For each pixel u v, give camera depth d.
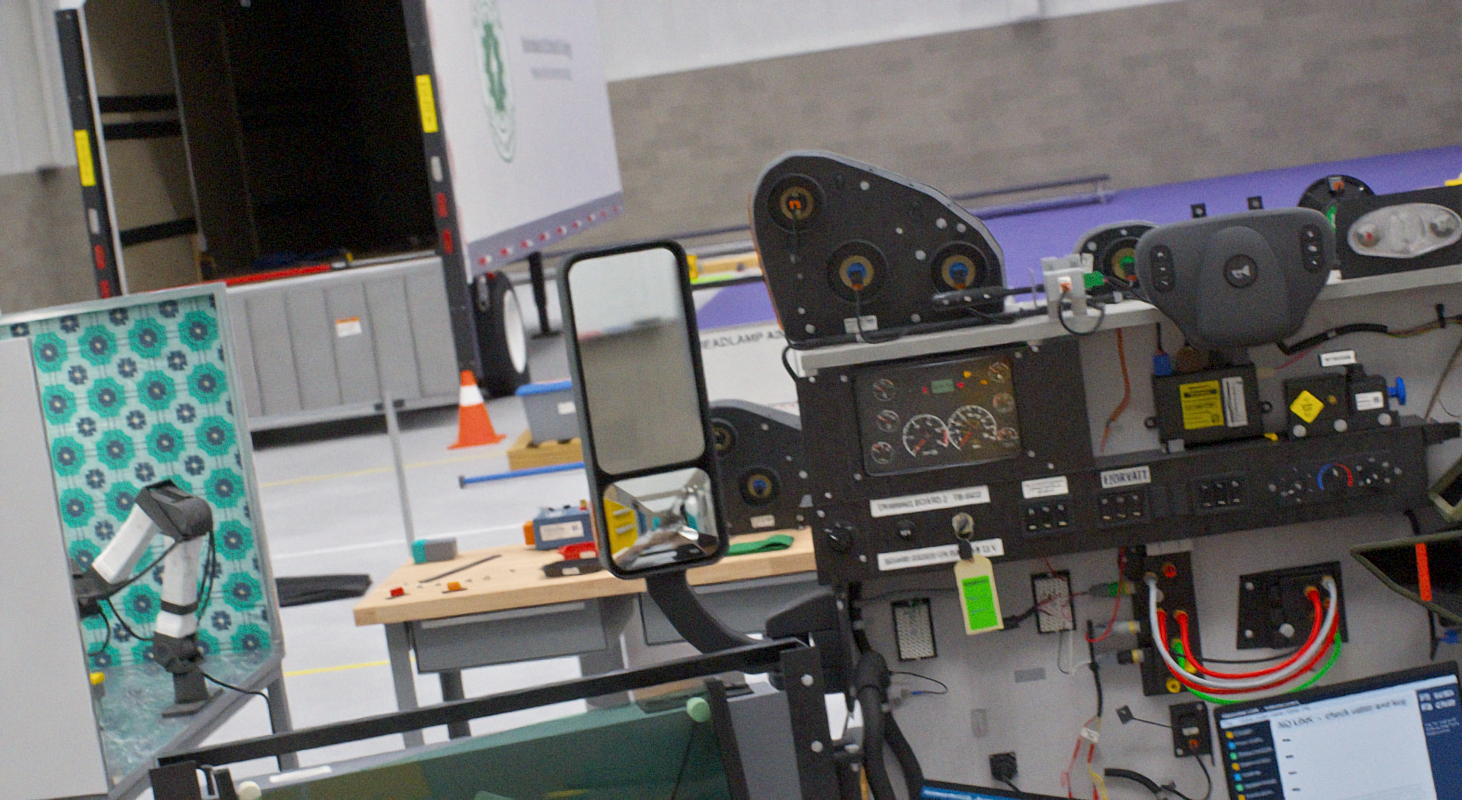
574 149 23.905
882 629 4.411
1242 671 4.364
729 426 6.270
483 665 6.160
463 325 18.049
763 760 4.028
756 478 6.324
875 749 4.097
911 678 4.417
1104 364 4.326
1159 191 34.843
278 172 23.330
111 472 5.564
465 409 16.861
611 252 4.275
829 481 4.272
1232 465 4.207
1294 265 4.099
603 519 4.300
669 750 3.994
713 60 36.947
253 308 18.253
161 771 3.828
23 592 4.382
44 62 37.385
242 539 5.553
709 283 17.975
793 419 6.404
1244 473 4.201
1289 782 3.521
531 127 21.695
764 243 4.362
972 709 4.414
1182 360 4.282
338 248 23.823
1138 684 4.384
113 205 18.669
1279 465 4.197
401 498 11.117
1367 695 3.552
